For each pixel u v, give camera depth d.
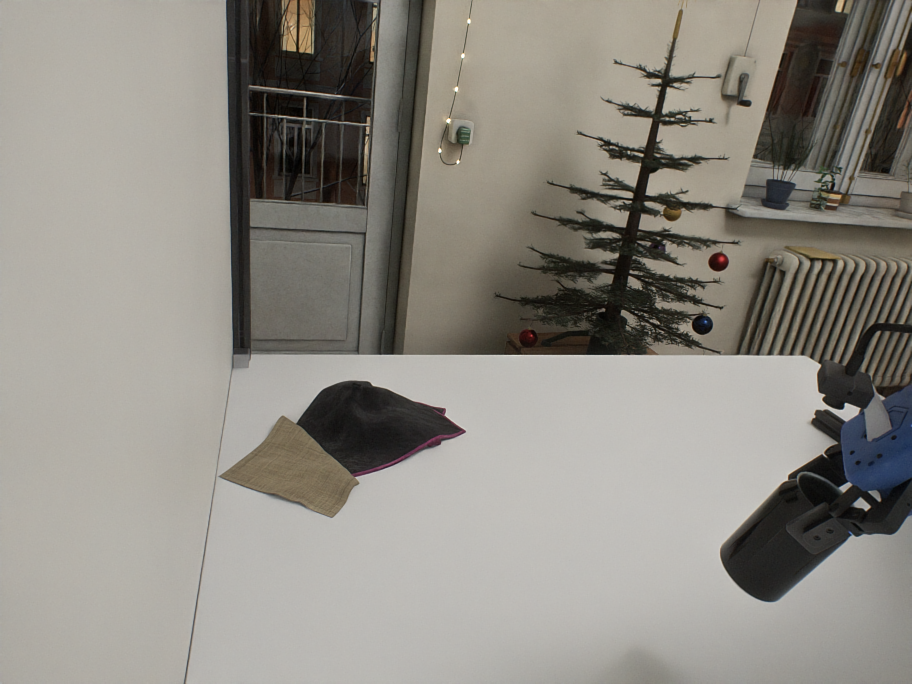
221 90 0.886
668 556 0.822
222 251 0.928
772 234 2.667
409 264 2.353
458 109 2.140
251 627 0.647
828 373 0.507
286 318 2.481
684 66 2.278
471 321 2.474
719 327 2.795
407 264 2.389
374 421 0.972
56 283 0.238
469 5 2.019
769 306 2.668
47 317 0.229
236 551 0.740
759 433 1.157
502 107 2.174
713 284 2.694
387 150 2.319
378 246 2.454
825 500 0.588
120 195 0.331
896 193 2.955
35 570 0.220
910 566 0.862
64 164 0.245
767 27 2.298
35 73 0.215
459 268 2.372
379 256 2.471
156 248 0.430
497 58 2.106
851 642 0.725
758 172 2.724
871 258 2.708
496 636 0.674
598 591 0.751
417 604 0.700
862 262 2.638
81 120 0.265
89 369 0.280
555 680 0.633
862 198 2.935
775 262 2.586
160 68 0.437
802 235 2.708
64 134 0.245
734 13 2.246
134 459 0.370
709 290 2.701
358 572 0.733
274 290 2.425
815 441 1.155
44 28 0.223
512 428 1.069
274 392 1.083
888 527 0.463
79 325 0.266
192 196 0.604
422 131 2.162
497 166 2.252
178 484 0.537
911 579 0.838
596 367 1.338
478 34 2.061
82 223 0.268
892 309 2.797
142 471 0.393
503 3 2.042
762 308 2.813
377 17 2.148
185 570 0.584
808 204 2.795
